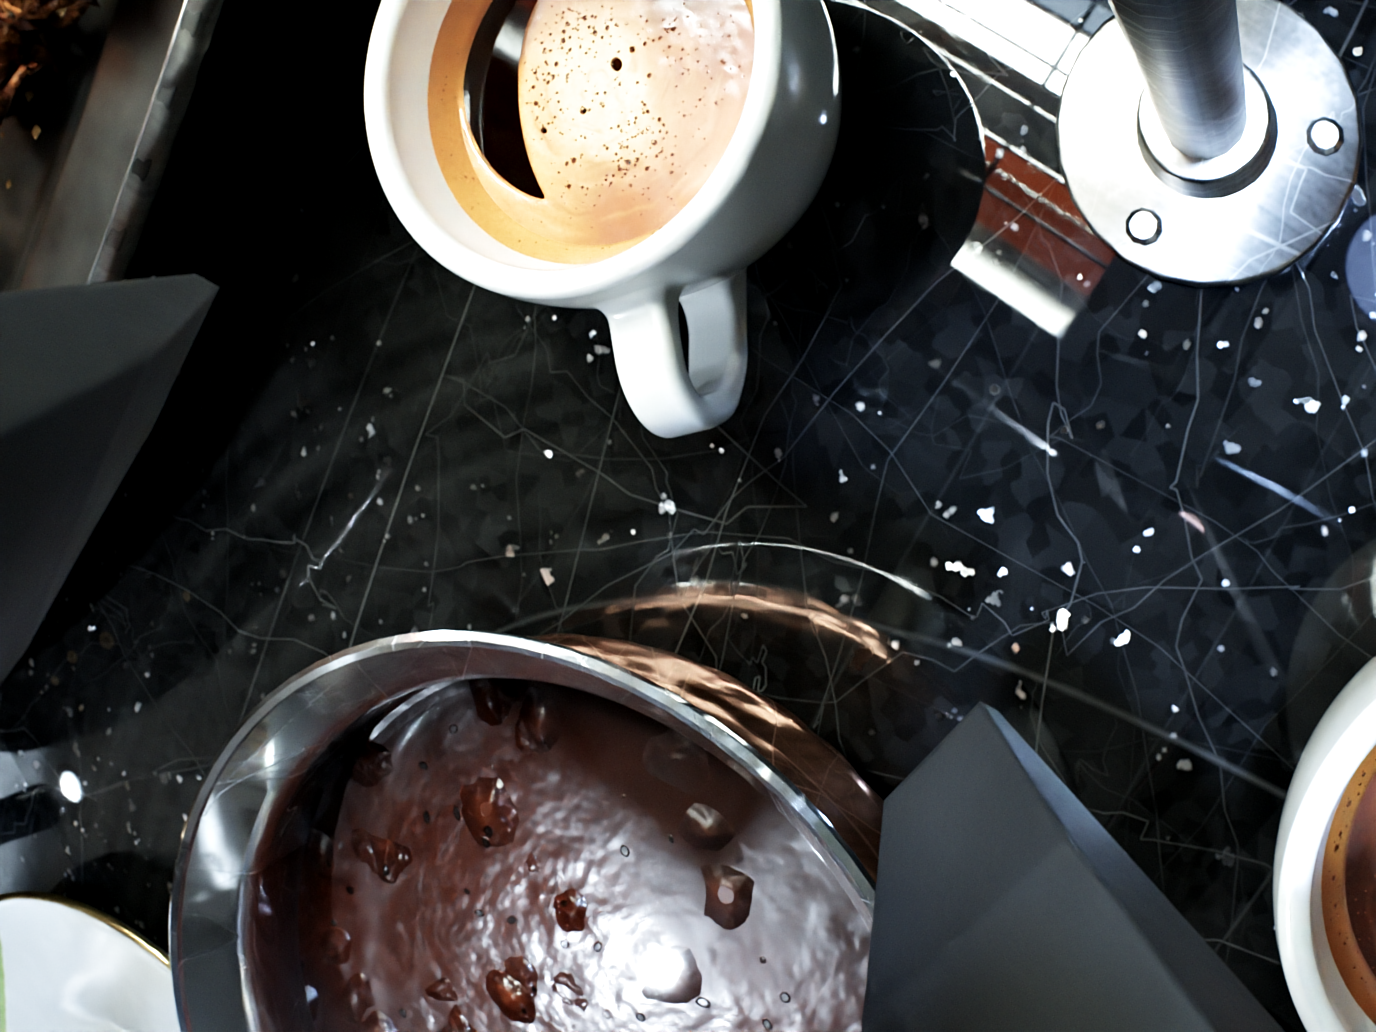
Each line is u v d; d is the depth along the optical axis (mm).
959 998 70
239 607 281
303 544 271
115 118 207
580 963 222
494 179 193
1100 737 203
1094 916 65
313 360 266
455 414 251
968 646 211
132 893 307
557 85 187
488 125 193
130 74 205
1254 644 191
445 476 253
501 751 225
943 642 213
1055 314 201
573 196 187
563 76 186
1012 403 205
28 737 320
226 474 279
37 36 227
